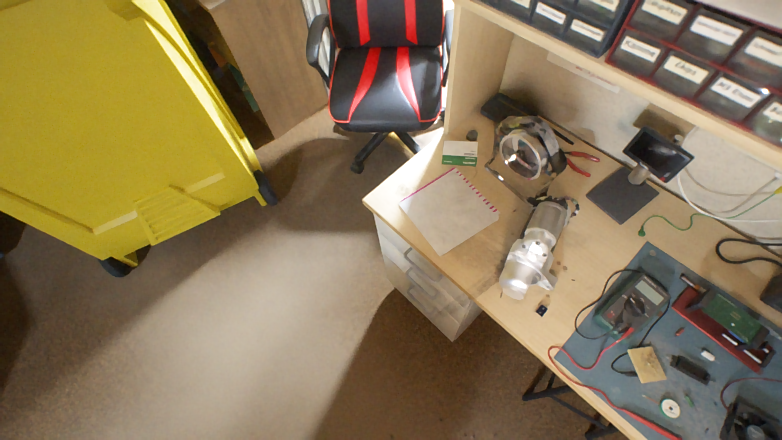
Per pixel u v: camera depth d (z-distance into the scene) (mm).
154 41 1061
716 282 865
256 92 1882
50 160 1203
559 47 665
